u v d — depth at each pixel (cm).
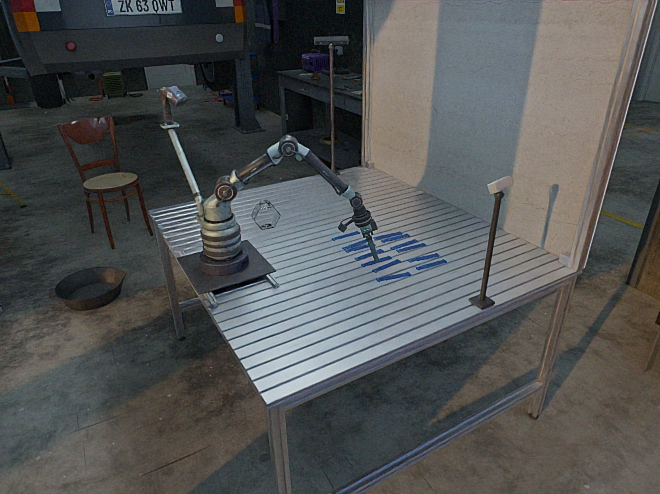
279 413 124.2
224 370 240.6
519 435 203.2
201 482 185.6
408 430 206.3
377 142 268.5
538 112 175.1
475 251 187.6
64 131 340.4
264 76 750.6
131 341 261.6
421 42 218.4
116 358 249.6
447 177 225.9
